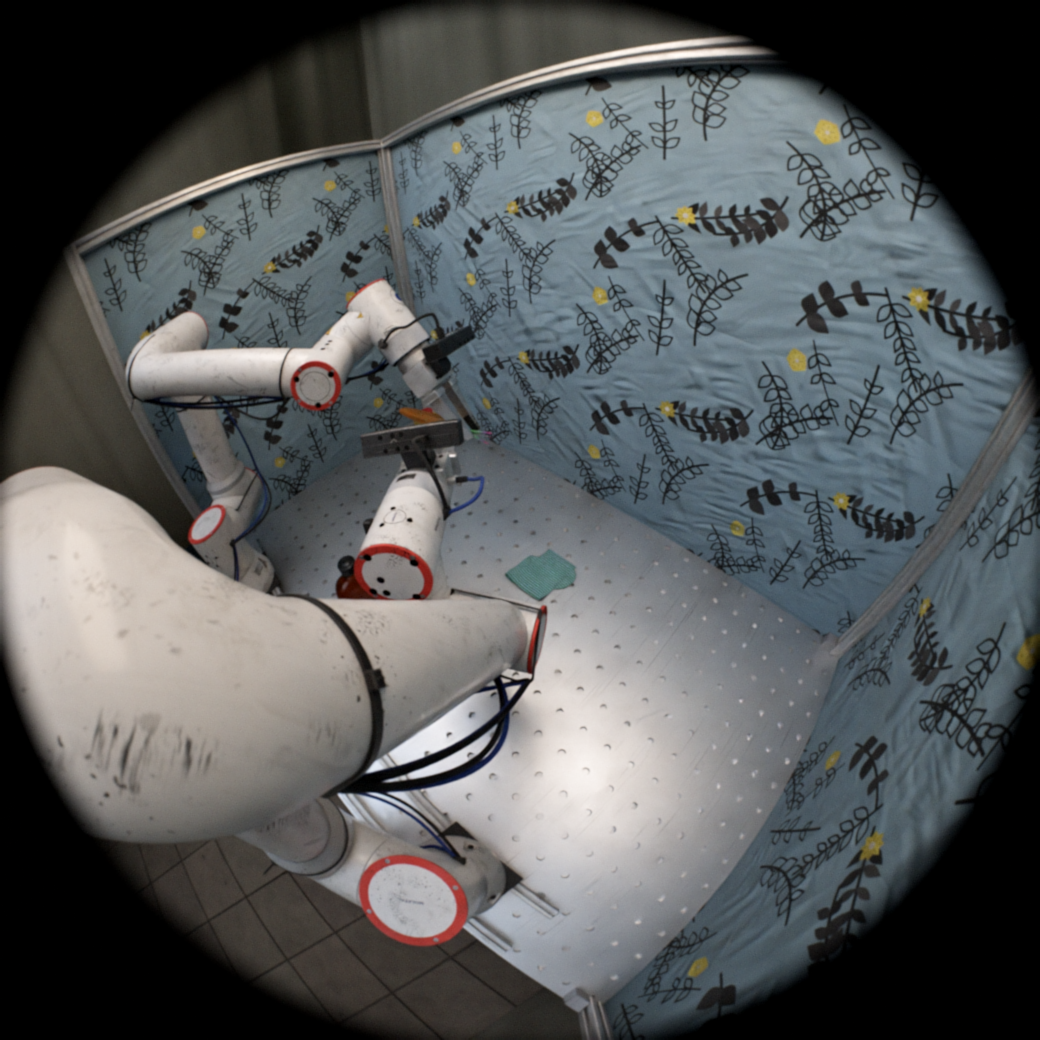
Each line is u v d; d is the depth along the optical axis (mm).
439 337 522
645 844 416
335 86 576
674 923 299
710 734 531
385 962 549
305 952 512
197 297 522
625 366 655
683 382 588
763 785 442
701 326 498
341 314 858
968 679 152
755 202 297
